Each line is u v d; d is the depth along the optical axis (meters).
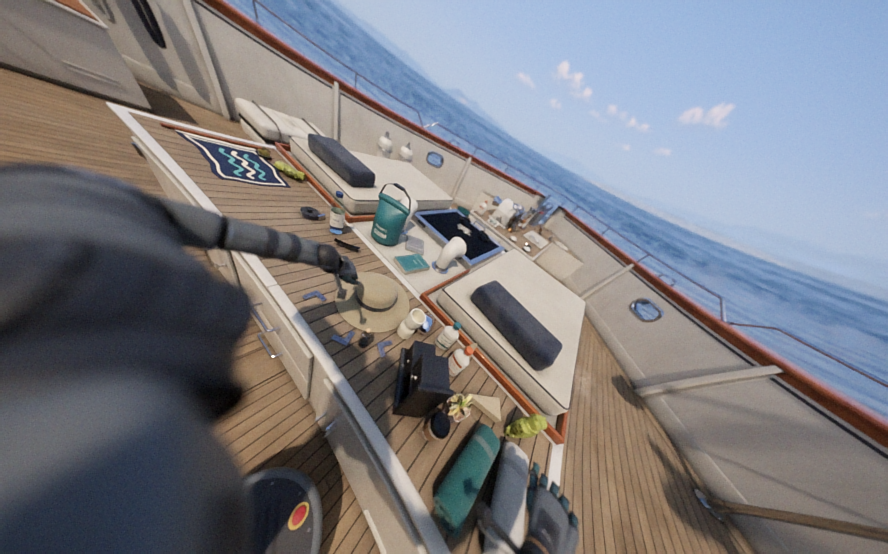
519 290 1.346
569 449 1.536
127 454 0.084
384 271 1.108
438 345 0.911
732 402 1.898
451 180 3.907
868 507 1.525
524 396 0.934
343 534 0.886
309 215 1.126
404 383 0.729
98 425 0.086
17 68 1.866
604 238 3.249
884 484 1.520
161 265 0.151
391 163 2.012
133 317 0.132
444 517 0.547
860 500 1.540
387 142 3.069
